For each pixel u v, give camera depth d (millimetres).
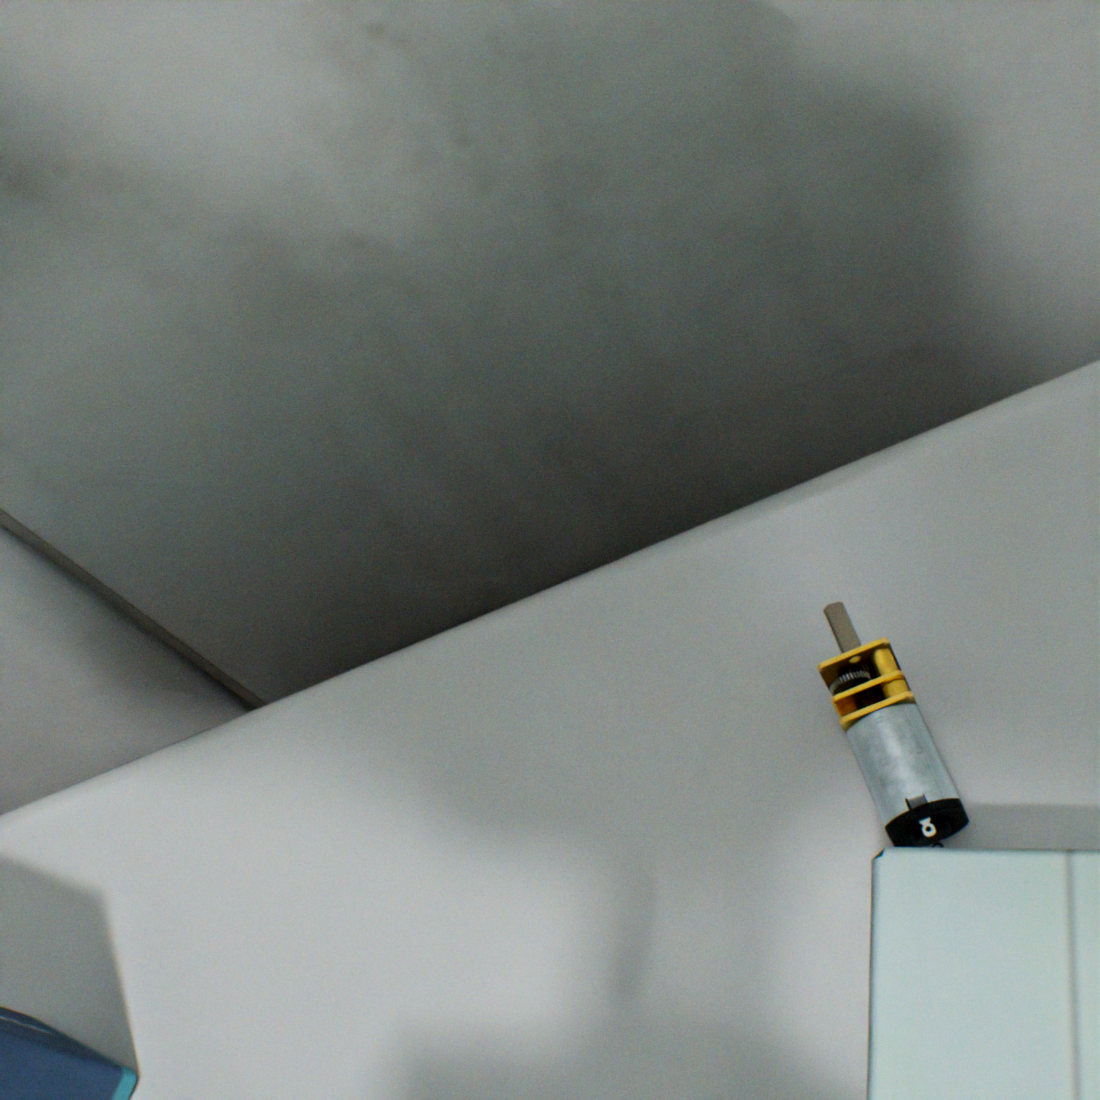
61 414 250
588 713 225
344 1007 217
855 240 258
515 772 225
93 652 308
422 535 300
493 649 236
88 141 207
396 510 292
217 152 214
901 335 282
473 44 209
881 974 155
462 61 210
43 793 350
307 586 306
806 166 241
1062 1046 145
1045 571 208
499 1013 208
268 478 275
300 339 248
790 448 304
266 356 249
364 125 216
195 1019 225
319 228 229
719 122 230
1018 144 248
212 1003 226
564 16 208
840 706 200
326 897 227
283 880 231
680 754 216
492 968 212
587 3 207
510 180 230
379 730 237
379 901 223
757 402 289
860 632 214
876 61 227
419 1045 210
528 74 215
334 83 209
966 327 285
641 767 217
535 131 223
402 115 216
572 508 304
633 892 209
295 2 197
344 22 201
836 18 219
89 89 201
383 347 254
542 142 225
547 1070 202
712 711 217
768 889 202
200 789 244
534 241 242
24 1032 208
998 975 150
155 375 247
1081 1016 146
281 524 287
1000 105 240
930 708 206
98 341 238
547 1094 201
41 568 282
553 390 273
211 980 227
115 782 252
